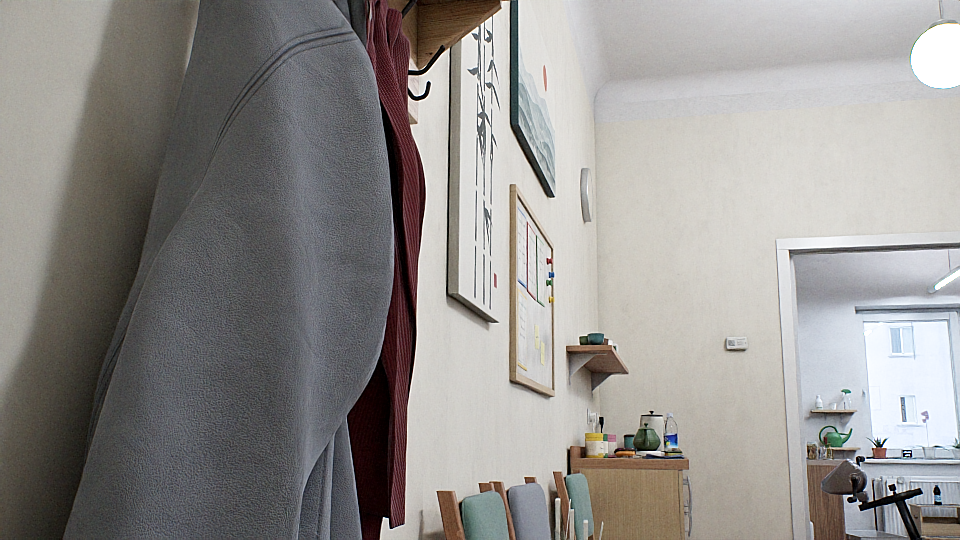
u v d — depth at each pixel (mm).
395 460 999
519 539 2027
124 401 594
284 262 658
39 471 642
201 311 634
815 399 8307
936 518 7691
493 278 2128
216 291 643
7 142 622
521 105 2620
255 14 723
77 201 693
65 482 668
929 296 8256
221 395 625
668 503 3450
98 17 727
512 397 2463
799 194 5114
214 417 619
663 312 5159
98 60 725
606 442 3894
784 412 4909
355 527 763
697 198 5241
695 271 5163
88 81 711
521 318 2565
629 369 5141
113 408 594
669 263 5205
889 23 4653
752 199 5168
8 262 619
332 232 696
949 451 8208
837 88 5181
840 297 8429
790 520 4798
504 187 2457
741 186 5197
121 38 757
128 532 566
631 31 4764
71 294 682
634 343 5162
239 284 649
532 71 2856
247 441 621
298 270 661
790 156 5166
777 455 4875
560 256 3604
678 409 5038
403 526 1468
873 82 5141
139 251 771
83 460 650
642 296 5204
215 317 637
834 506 6322
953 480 7798
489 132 2143
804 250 5079
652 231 5263
